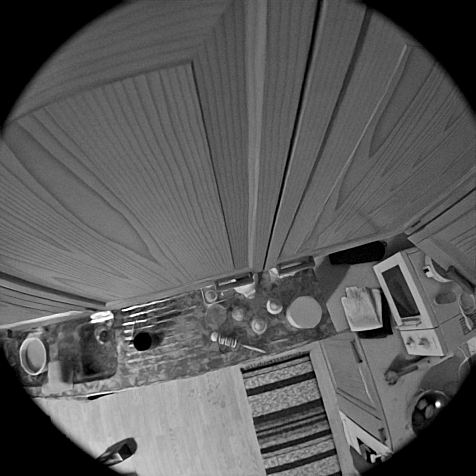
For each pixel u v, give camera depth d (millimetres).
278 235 455
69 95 129
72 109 137
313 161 263
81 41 106
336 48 145
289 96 176
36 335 1218
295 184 299
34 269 318
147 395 1724
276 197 317
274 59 145
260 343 1049
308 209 393
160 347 1050
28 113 126
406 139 264
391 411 906
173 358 1031
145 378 999
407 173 350
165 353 1039
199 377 1775
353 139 248
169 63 133
